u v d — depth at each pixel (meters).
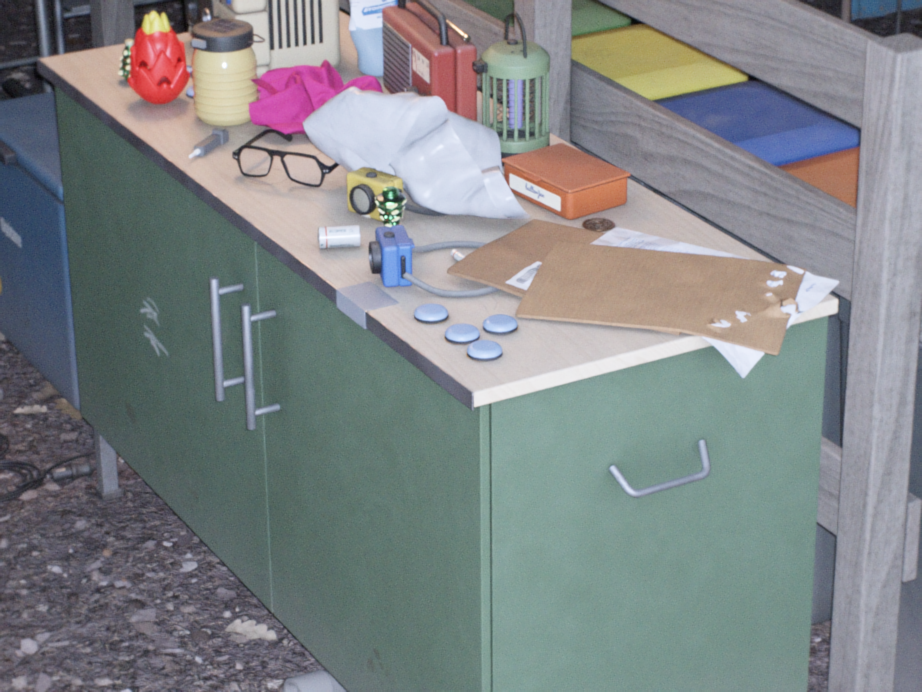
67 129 3.690
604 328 2.830
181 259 3.400
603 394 2.791
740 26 3.160
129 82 3.483
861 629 3.105
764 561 3.008
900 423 3.007
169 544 3.824
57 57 3.689
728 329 2.819
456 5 3.801
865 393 2.989
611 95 3.465
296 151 3.336
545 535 2.824
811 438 2.972
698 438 2.884
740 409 2.900
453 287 2.935
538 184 3.141
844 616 3.129
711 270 2.952
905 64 2.806
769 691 3.093
